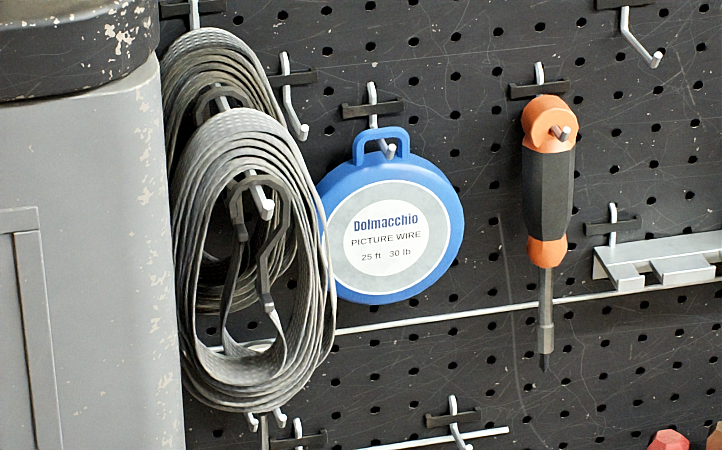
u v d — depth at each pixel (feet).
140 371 3.209
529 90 4.227
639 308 4.583
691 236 4.503
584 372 4.635
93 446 3.255
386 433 4.591
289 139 3.617
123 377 3.206
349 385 4.504
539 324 4.413
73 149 2.996
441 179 4.176
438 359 4.525
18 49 2.879
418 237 4.220
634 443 4.768
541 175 4.200
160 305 3.177
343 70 4.127
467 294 4.459
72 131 2.981
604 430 4.729
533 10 4.159
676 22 4.249
